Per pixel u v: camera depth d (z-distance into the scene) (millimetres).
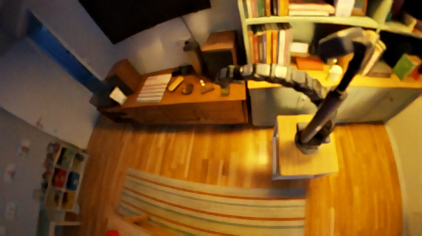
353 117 931
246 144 1315
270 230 859
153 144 1619
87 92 2118
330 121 437
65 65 3070
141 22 835
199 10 753
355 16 427
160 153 1528
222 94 947
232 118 1174
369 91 621
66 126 1661
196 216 1078
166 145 1561
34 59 1065
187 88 1083
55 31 853
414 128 493
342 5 391
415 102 482
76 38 983
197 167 1332
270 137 1278
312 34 787
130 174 1483
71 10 704
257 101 959
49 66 1330
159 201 1231
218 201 1107
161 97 1123
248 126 1403
